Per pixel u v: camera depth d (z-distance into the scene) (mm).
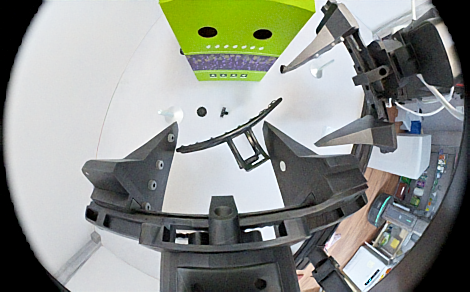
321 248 326
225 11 110
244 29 142
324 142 111
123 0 154
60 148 153
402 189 1294
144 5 223
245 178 350
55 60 79
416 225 513
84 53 147
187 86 329
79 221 218
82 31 110
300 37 352
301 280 1406
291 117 356
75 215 202
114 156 313
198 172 339
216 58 219
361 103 382
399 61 59
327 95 365
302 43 353
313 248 335
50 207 100
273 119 351
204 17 117
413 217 630
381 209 1211
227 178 346
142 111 319
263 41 167
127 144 317
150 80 318
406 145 660
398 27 57
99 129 294
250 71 279
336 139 105
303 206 66
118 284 195
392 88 75
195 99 332
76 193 218
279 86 350
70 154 191
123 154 317
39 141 84
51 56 65
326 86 364
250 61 232
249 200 353
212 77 310
